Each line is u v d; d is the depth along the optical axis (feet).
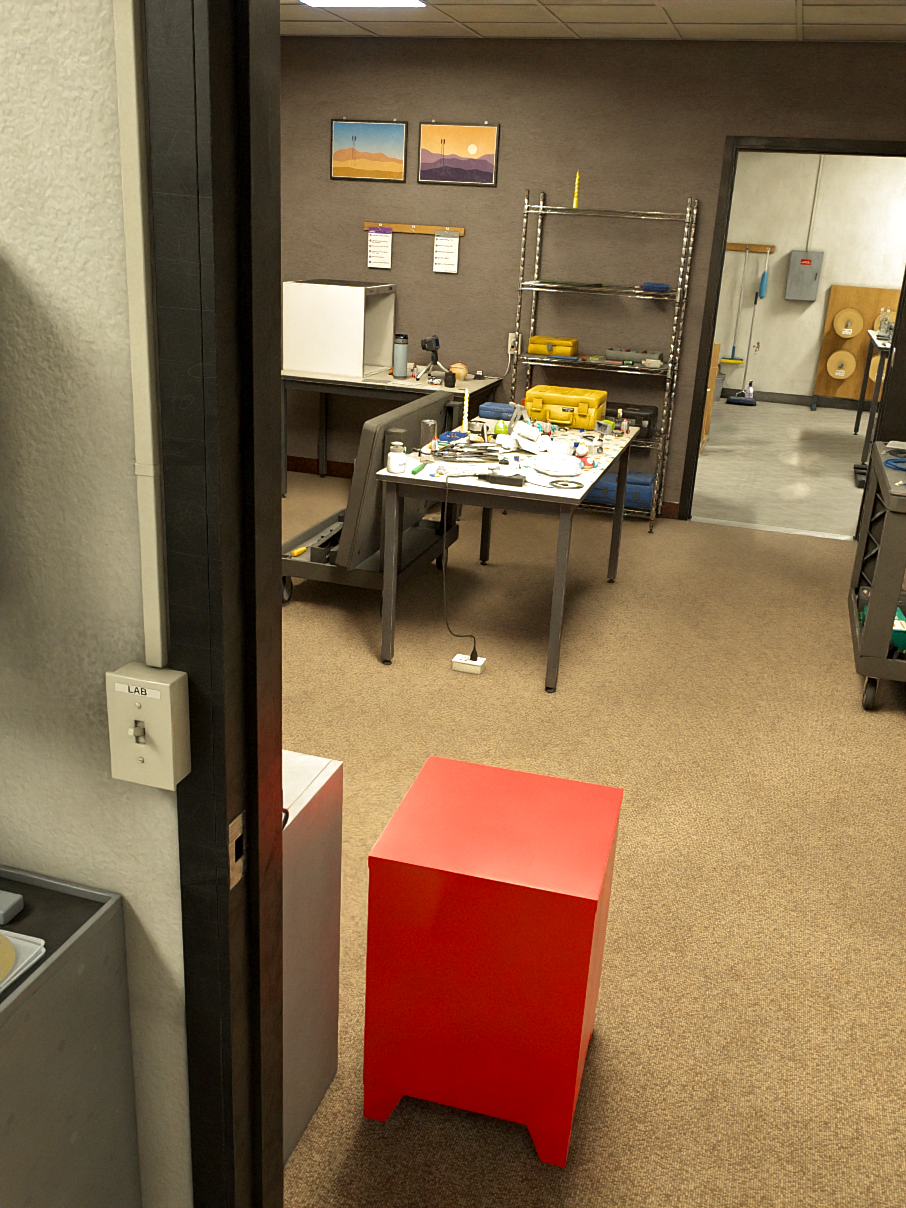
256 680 3.635
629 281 20.178
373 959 6.419
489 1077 6.480
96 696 3.685
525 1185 6.428
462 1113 6.918
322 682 13.097
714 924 8.941
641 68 18.993
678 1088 7.216
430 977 6.353
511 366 21.340
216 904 3.798
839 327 34.704
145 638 3.497
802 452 28.555
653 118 19.187
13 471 3.493
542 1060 6.338
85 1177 3.979
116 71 2.971
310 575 15.087
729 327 36.373
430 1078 6.601
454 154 20.346
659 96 19.048
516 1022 6.298
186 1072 4.135
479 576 17.278
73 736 3.772
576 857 6.272
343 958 8.290
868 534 15.137
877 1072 7.450
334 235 21.563
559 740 11.964
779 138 18.686
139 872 3.882
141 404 3.230
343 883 9.212
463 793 6.900
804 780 11.384
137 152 2.984
